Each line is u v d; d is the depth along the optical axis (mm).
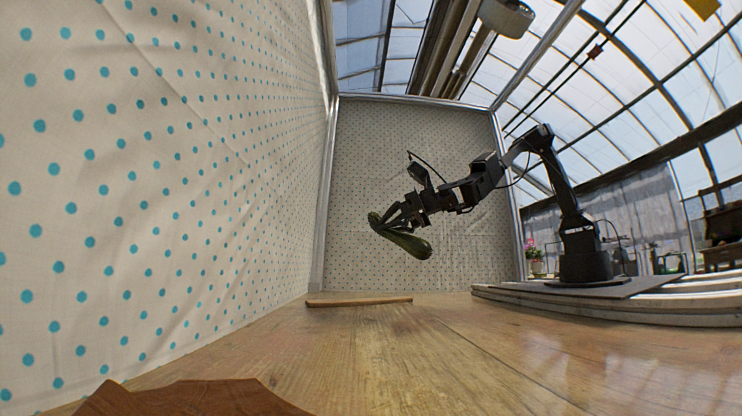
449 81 2223
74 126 66
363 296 672
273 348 216
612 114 2135
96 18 56
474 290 697
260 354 195
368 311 451
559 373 135
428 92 2507
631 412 57
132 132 109
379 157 950
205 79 178
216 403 101
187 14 129
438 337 277
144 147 122
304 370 174
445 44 1834
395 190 907
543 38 604
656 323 152
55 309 53
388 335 290
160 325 134
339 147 955
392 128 1001
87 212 80
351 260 813
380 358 211
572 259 402
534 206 4511
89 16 51
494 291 574
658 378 69
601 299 255
